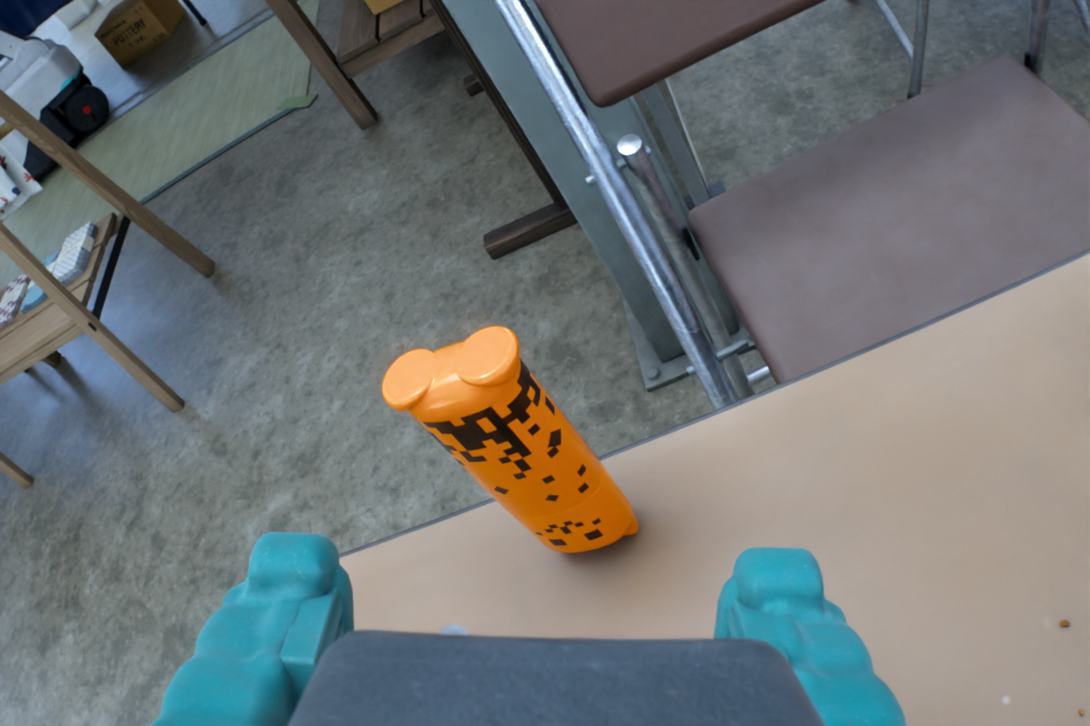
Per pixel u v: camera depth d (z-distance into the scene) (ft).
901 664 0.815
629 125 3.260
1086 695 0.701
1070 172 2.054
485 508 1.172
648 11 2.050
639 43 2.075
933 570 0.858
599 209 3.525
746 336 4.082
